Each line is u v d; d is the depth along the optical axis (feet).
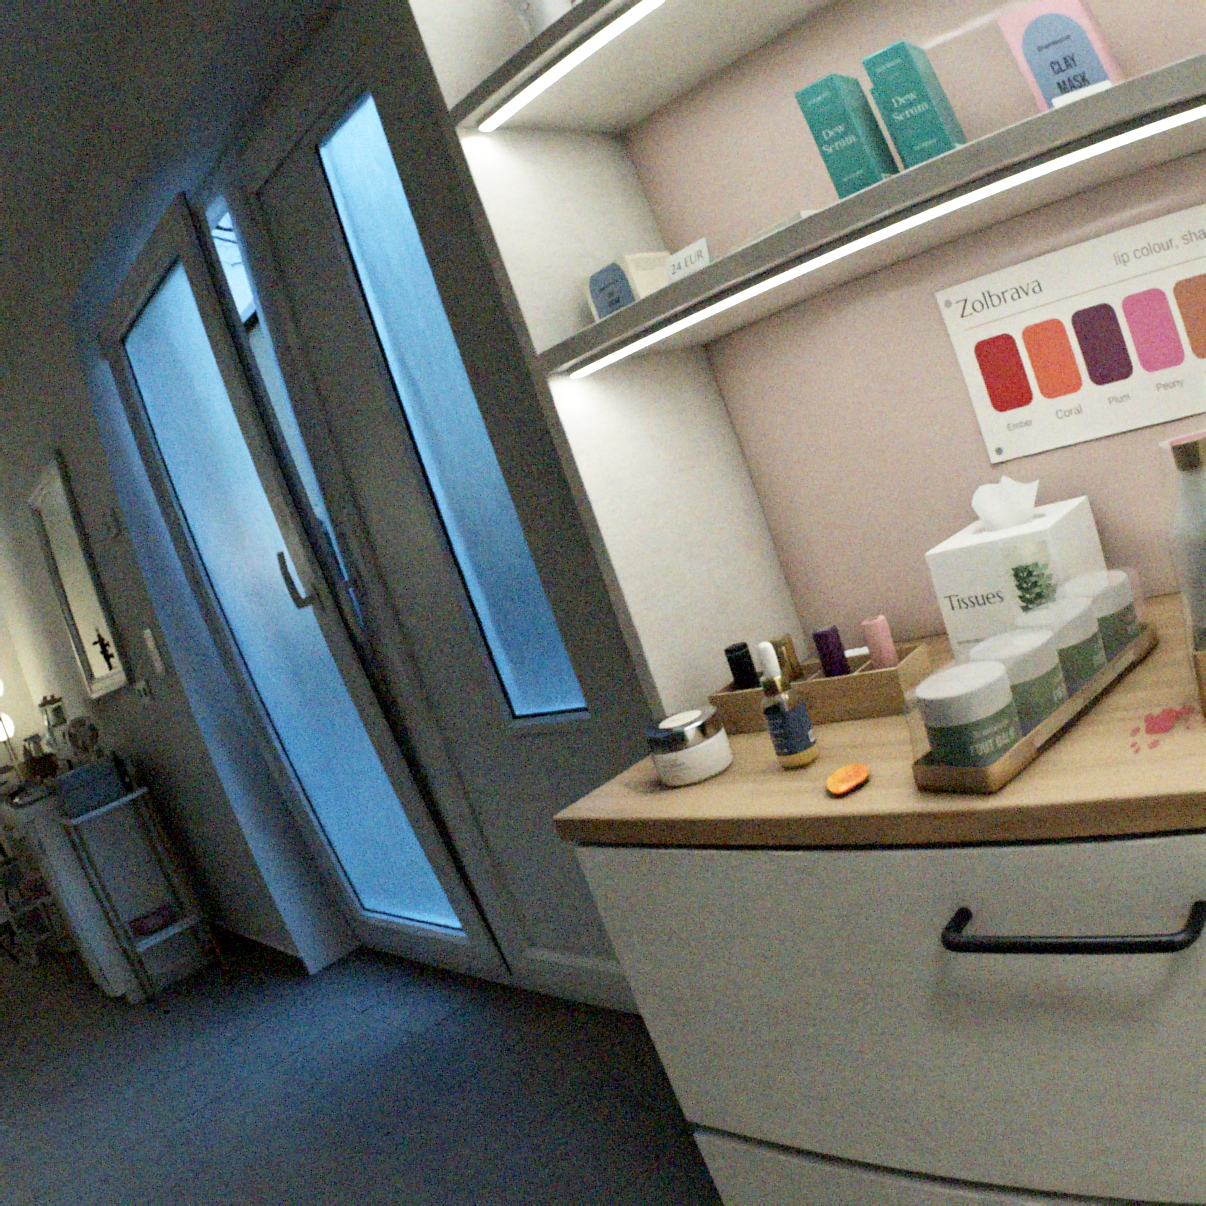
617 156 3.286
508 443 4.374
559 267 2.987
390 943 8.592
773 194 3.005
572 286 3.013
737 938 2.351
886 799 1.979
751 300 2.725
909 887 1.934
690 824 2.328
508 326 4.135
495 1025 6.819
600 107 3.005
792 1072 2.378
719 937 2.397
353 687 7.035
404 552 6.400
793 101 2.824
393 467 6.187
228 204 6.703
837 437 3.167
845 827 2.001
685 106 3.097
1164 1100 1.607
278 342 6.594
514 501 4.471
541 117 2.935
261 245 6.410
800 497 3.346
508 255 2.847
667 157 3.226
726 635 3.230
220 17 4.972
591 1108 5.342
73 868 9.102
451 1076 6.214
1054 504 2.624
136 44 5.849
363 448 6.360
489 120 2.762
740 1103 2.580
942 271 2.712
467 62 2.860
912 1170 2.184
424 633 6.541
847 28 2.596
